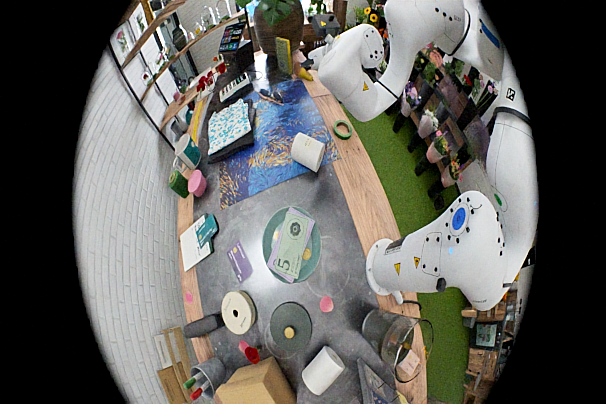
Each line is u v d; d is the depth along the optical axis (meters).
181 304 0.723
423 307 0.987
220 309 0.289
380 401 0.129
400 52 0.127
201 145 0.454
